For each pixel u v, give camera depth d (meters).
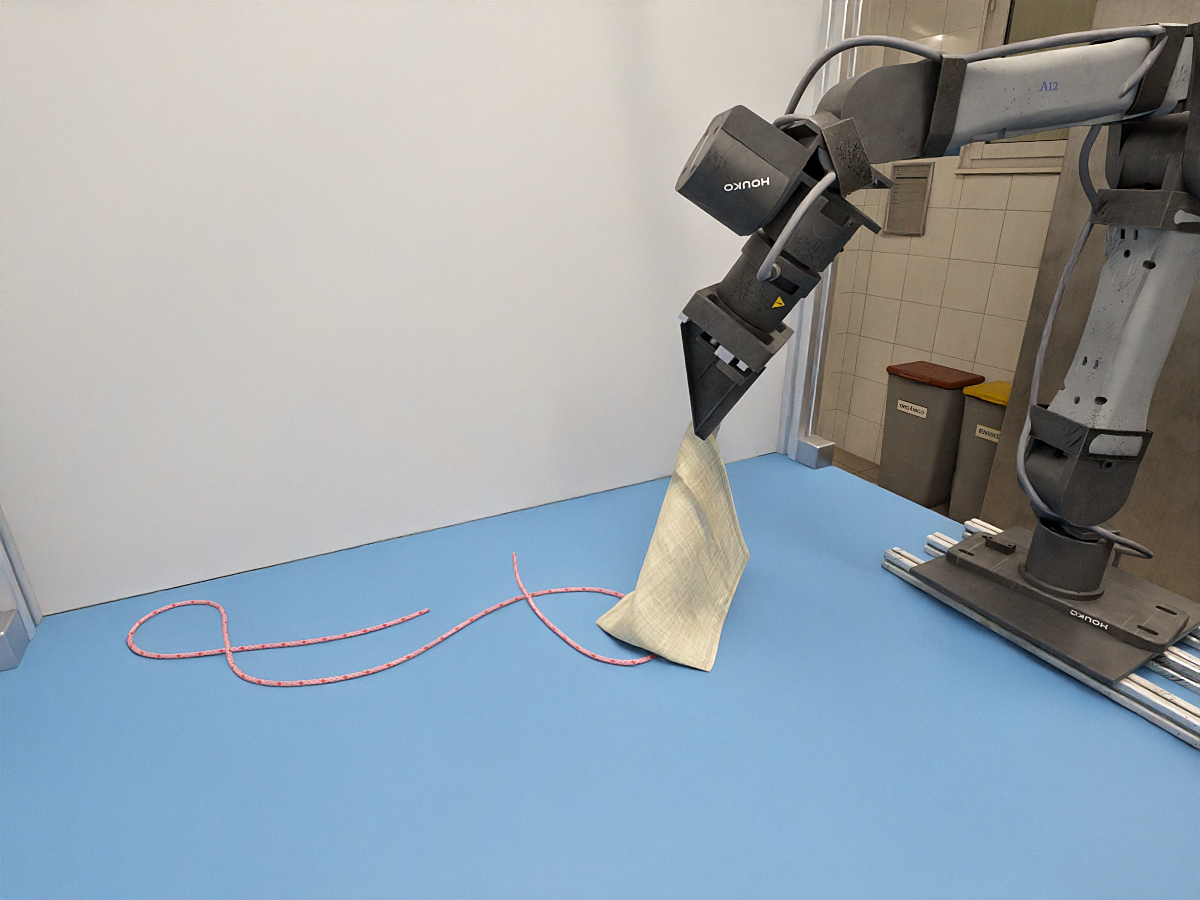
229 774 0.433
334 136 0.581
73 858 0.373
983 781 0.429
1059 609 0.565
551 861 0.378
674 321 0.824
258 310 0.598
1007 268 2.485
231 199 0.559
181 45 0.508
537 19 0.629
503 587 0.648
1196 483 1.488
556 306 0.740
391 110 0.596
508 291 0.708
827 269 0.872
